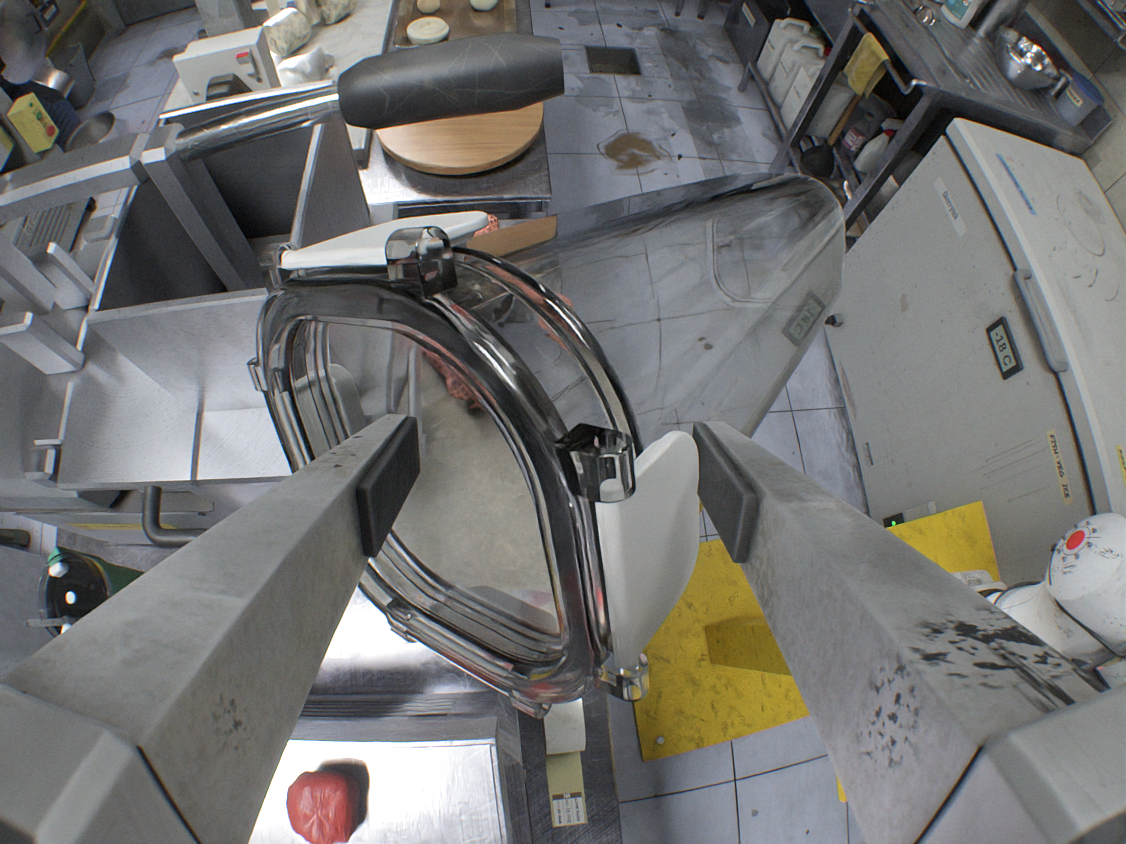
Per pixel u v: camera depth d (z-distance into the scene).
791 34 1.746
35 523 1.266
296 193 0.337
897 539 0.060
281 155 0.303
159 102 1.880
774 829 1.221
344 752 0.224
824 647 0.054
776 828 1.222
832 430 1.633
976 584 0.615
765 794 1.256
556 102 1.994
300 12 0.755
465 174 0.763
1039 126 1.053
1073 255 0.896
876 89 2.055
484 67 0.192
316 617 0.060
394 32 0.842
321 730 0.207
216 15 0.380
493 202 0.765
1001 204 0.921
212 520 0.415
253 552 0.053
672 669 1.347
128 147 0.194
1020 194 0.930
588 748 0.532
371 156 0.763
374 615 0.558
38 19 1.163
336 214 0.285
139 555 0.542
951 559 0.684
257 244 0.355
